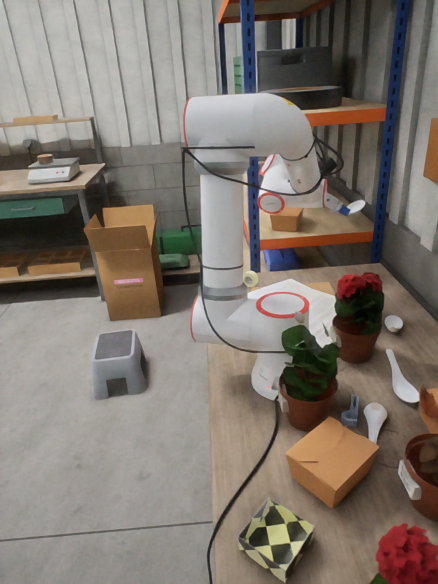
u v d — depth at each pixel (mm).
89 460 1934
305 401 832
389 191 1579
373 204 1708
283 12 2507
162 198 3809
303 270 1588
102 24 3188
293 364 812
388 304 1329
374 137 1622
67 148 3576
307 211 1864
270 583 634
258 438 883
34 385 2440
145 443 2002
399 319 1222
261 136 809
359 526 703
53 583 1469
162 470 1859
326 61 1743
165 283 3473
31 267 3255
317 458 745
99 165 3450
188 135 850
